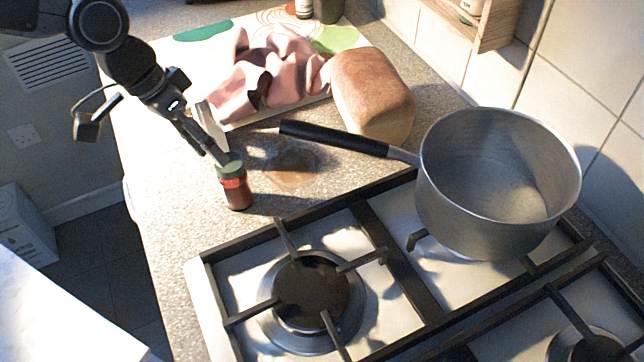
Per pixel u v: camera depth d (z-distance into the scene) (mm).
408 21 861
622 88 498
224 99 750
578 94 563
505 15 586
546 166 553
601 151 561
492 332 509
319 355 497
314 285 523
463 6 631
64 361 677
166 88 475
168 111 476
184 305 546
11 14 350
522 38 616
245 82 744
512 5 578
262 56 807
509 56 652
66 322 719
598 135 556
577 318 472
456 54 764
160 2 1017
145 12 991
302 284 524
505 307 528
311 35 910
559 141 521
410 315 524
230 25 941
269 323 519
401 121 648
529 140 560
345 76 669
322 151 705
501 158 606
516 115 550
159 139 729
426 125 737
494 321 485
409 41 881
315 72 802
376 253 530
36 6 360
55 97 1382
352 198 607
